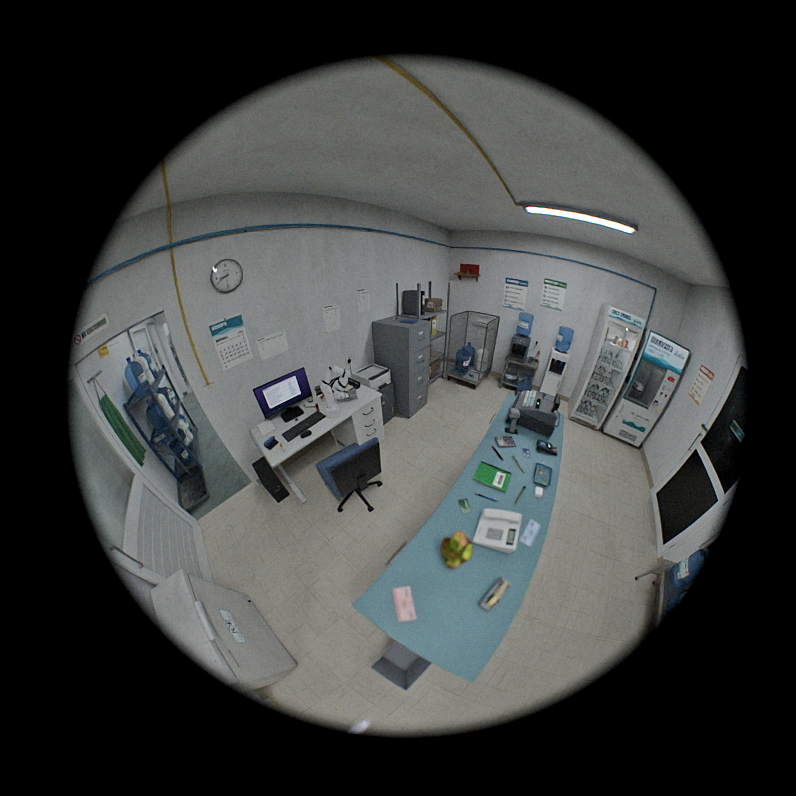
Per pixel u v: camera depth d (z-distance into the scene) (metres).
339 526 1.617
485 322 3.606
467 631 0.441
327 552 1.389
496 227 2.479
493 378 3.983
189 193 0.428
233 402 1.463
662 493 1.120
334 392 1.848
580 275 2.192
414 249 2.631
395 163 0.901
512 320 3.324
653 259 1.081
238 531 1.367
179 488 1.504
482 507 0.940
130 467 0.596
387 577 0.661
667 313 1.370
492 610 0.502
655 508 1.130
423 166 0.946
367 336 2.591
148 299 0.592
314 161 0.722
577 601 0.790
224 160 0.352
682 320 1.187
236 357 1.369
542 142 0.406
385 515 1.742
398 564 0.713
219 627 0.338
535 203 1.253
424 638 0.432
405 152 0.757
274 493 1.663
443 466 2.237
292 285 1.563
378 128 0.495
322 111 0.293
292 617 0.842
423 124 0.468
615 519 1.299
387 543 1.506
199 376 1.138
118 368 0.852
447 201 1.673
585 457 2.123
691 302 0.908
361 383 2.488
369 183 1.216
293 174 0.811
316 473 2.119
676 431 1.203
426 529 0.859
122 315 0.440
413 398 2.854
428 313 2.991
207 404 1.251
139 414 1.181
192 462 1.824
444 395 3.465
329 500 1.845
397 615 0.518
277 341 1.659
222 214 0.769
